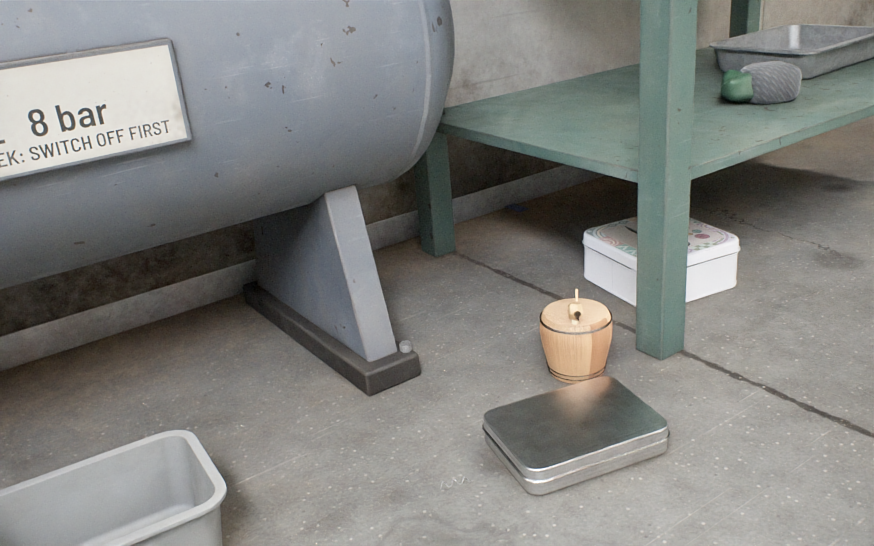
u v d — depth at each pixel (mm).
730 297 1059
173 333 1086
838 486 711
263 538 707
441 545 682
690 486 726
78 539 708
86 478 701
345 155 825
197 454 698
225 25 696
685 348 948
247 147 744
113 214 708
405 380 926
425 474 771
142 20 660
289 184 815
